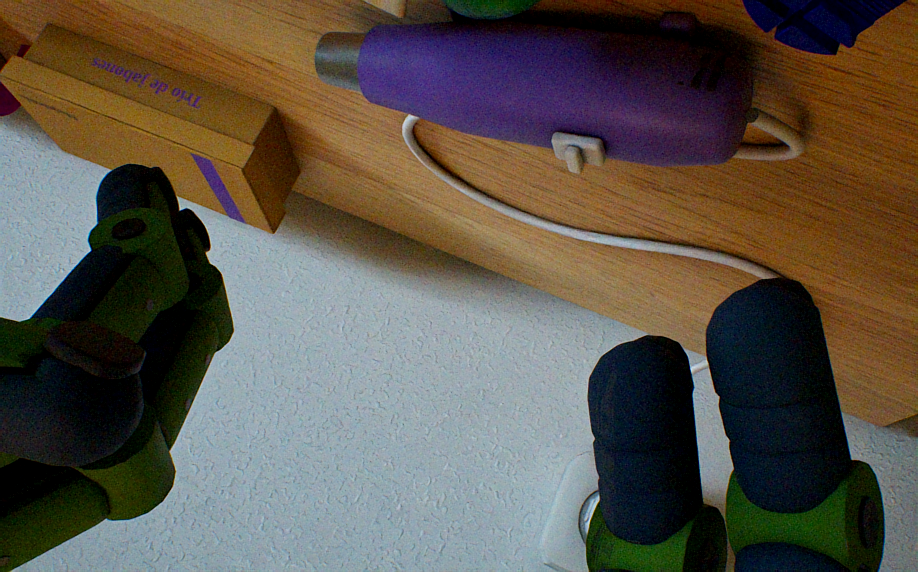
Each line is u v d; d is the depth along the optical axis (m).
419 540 0.594
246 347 0.642
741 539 0.101
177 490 0.603
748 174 0.402
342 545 0.592
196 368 0.154
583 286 0.605
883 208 0.383
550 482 0.611
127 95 0.551
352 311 0.655
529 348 0.647
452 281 0.666
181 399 0.148
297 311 0.654
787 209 0.414
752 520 0.100
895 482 0.616
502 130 0.355
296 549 0.590
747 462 0.098
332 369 0.638
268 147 0.558
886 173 0.360
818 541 0.095
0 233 0.672
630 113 0.317
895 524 0.606
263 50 0.487
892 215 0.385
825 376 0.094
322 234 0.678
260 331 0.647
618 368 0.103
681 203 0.450
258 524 0.596
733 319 0.095
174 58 0.544
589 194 0.482
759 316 0.093
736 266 0.474
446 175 0.526
